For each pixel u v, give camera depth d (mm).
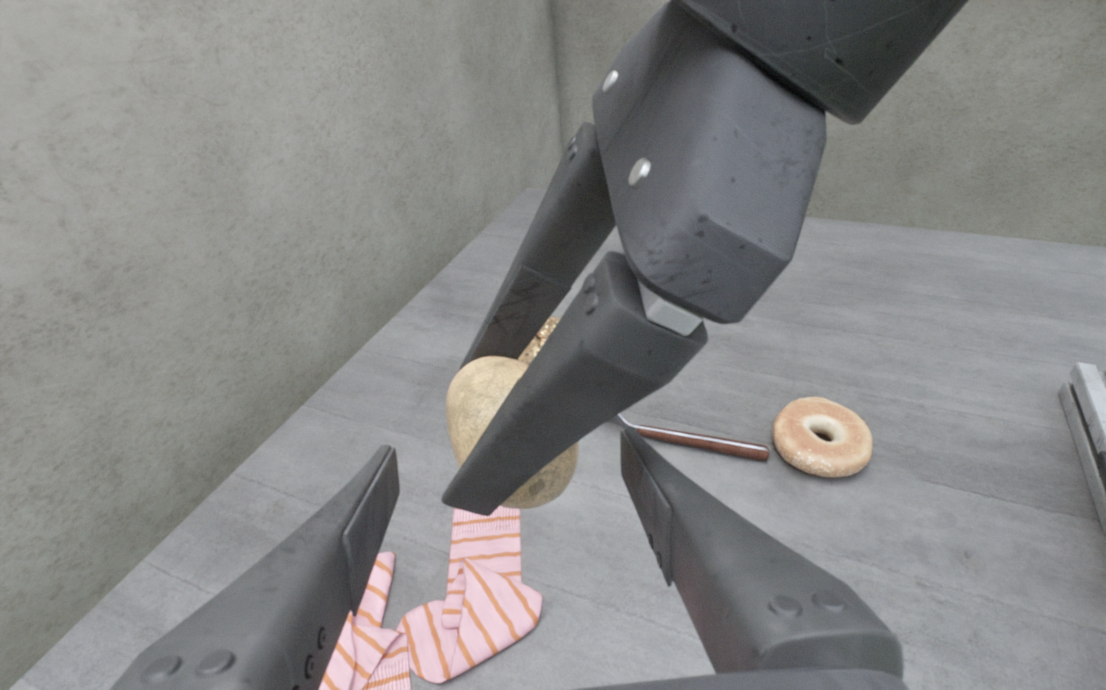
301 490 560
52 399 603
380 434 610
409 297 1137
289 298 865
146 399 694
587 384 122
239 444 828
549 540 497
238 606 92
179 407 734
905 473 523
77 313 610
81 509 648
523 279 188
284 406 893
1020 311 687
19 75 533
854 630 81
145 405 694
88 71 581
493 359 193
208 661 79
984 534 472
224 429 801
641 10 1401
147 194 654
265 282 821
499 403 174
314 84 839
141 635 459
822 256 813
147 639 456
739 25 98
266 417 865
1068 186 1289
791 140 102
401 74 1004
